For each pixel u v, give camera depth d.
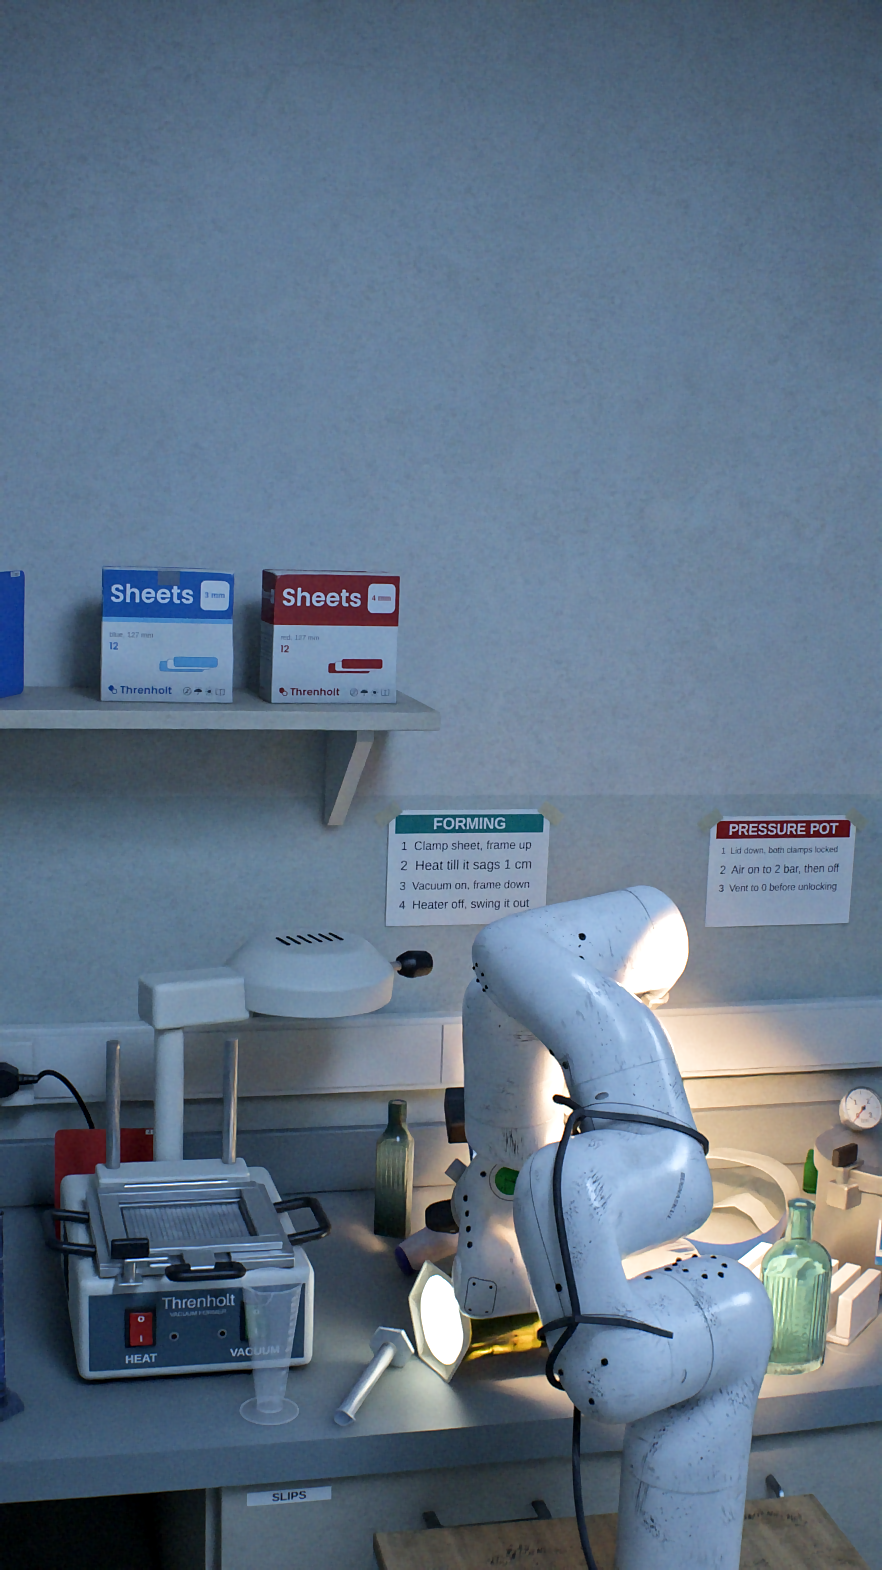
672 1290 1.344
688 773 2.246
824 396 2.213
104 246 1.980
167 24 1.958
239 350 2.034
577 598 2.176
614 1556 1.551
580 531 2.164
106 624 1.915
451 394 2.101
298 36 1.994
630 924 1.485
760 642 2.242
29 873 2.068
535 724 2.188
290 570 1.988
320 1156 2.185
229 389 2.038
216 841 2.115
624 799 2.231
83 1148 1.999
